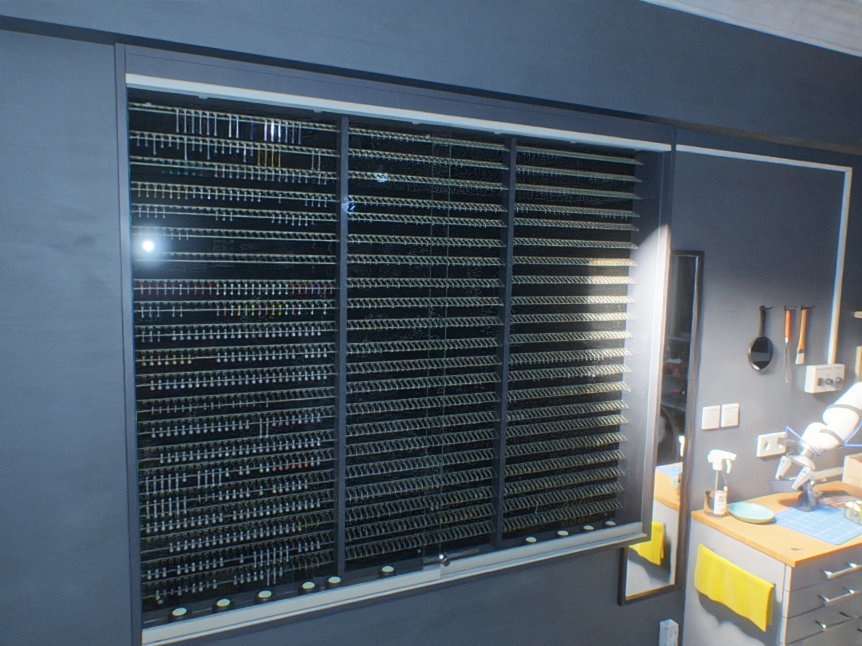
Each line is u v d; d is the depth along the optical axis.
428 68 1.563
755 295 2.300
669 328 2.118
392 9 1.508
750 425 2.365
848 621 1.986
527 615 2.004
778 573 1.938
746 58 2.024
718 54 1.970
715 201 2.163
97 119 1.353
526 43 1.674
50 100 1.313
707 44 1.946
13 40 1.275
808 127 2.185
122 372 1.427
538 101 1.746
